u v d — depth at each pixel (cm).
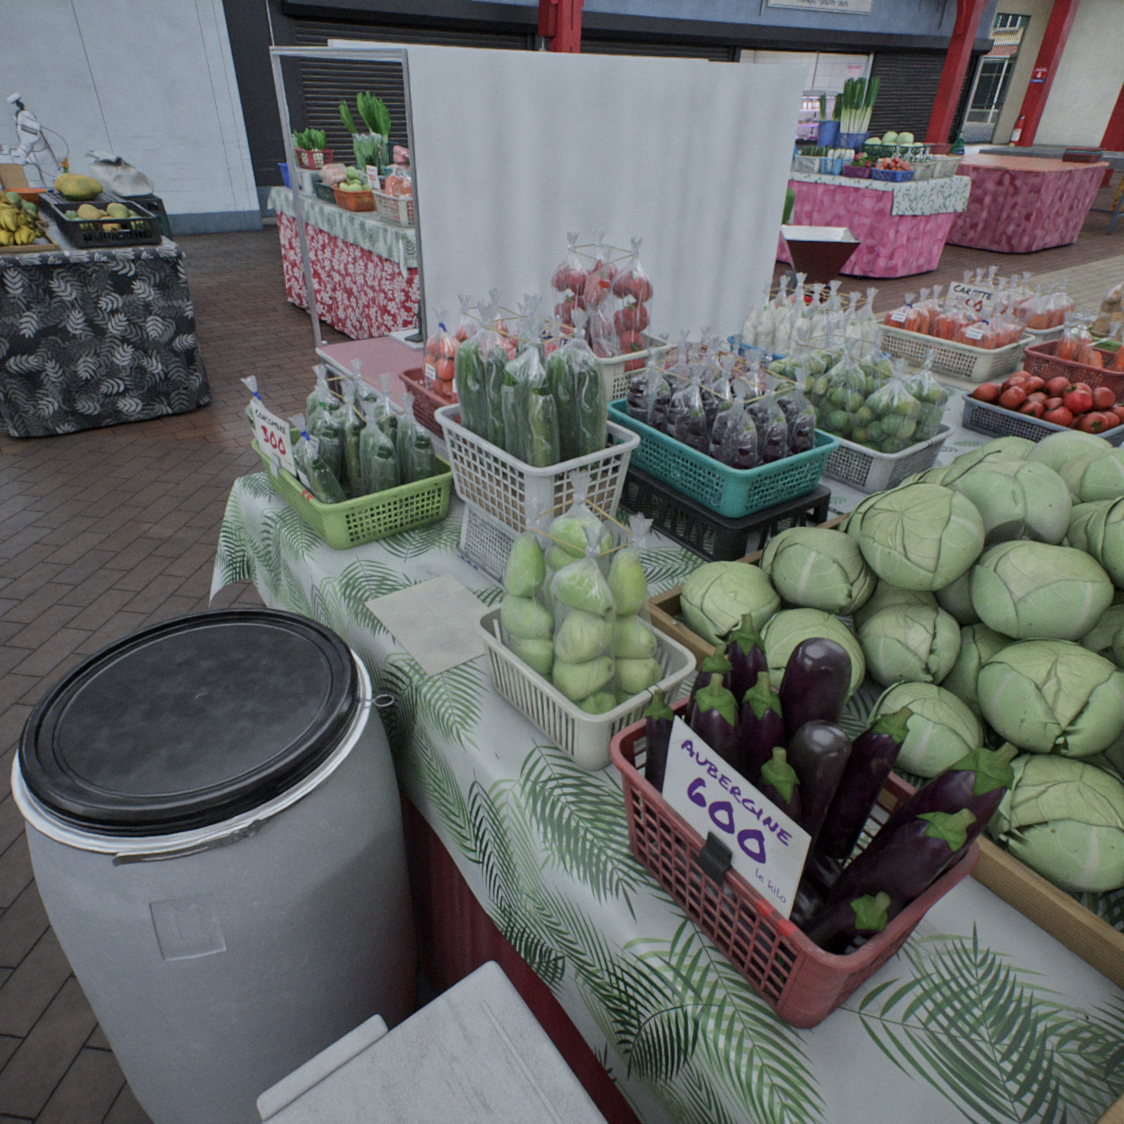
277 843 98.8
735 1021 80.5
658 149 228.6
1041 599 103.6
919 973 85.6
